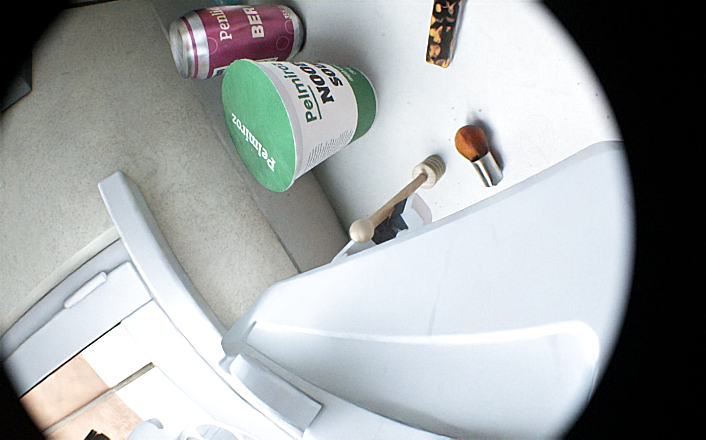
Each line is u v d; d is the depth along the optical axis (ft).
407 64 0.374
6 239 0.340
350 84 0.419
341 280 0.249
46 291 0.514
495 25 0.179
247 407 0.852
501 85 0.246
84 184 0.550
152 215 0.673
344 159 0.739
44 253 0.447
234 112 0.457
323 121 0.384
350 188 0.802
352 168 0.734
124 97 0.621
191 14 0.313
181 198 0.737
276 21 0.423
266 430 0.871
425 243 0.167
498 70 0.233
